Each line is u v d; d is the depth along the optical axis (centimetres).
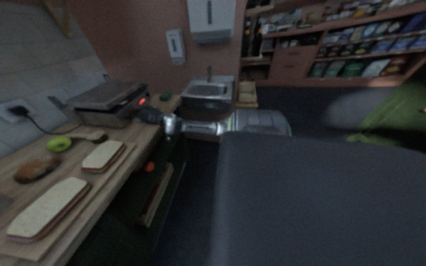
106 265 58.2
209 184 134.7
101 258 56.5
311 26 215.1
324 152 15.0
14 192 54.8
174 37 102.5
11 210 50.0
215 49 108.6
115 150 57.6
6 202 52.4
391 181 12.8
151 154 107.6
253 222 10.8
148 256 86.5
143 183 89.8
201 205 121.7
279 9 254.1
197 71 123.8
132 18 112.2
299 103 225.3
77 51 89.8
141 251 78.9
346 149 15.2
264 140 16.8
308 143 16.0
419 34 214.8
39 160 57.7
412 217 11.1
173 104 91.9
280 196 12.0
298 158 14.6
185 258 99.8
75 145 69.9
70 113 74.8
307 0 242.0
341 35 218.6
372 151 14.9
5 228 46.4
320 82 252.9
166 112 84.9
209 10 84.6
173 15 102.8
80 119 76.4
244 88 201.8
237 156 15.4
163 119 63.1
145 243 85.3
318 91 247.4
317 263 9.4
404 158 14.3
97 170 52.5
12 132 70.6
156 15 106.0
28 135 74.6
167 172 118.2
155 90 150.7
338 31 223.3
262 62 258.3
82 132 77.6
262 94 259.6
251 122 26.1
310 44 229.4
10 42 69.0
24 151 70.9
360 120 185.5
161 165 98.7
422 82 111.7
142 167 99.2
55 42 81.0
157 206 107.4
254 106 176.2
